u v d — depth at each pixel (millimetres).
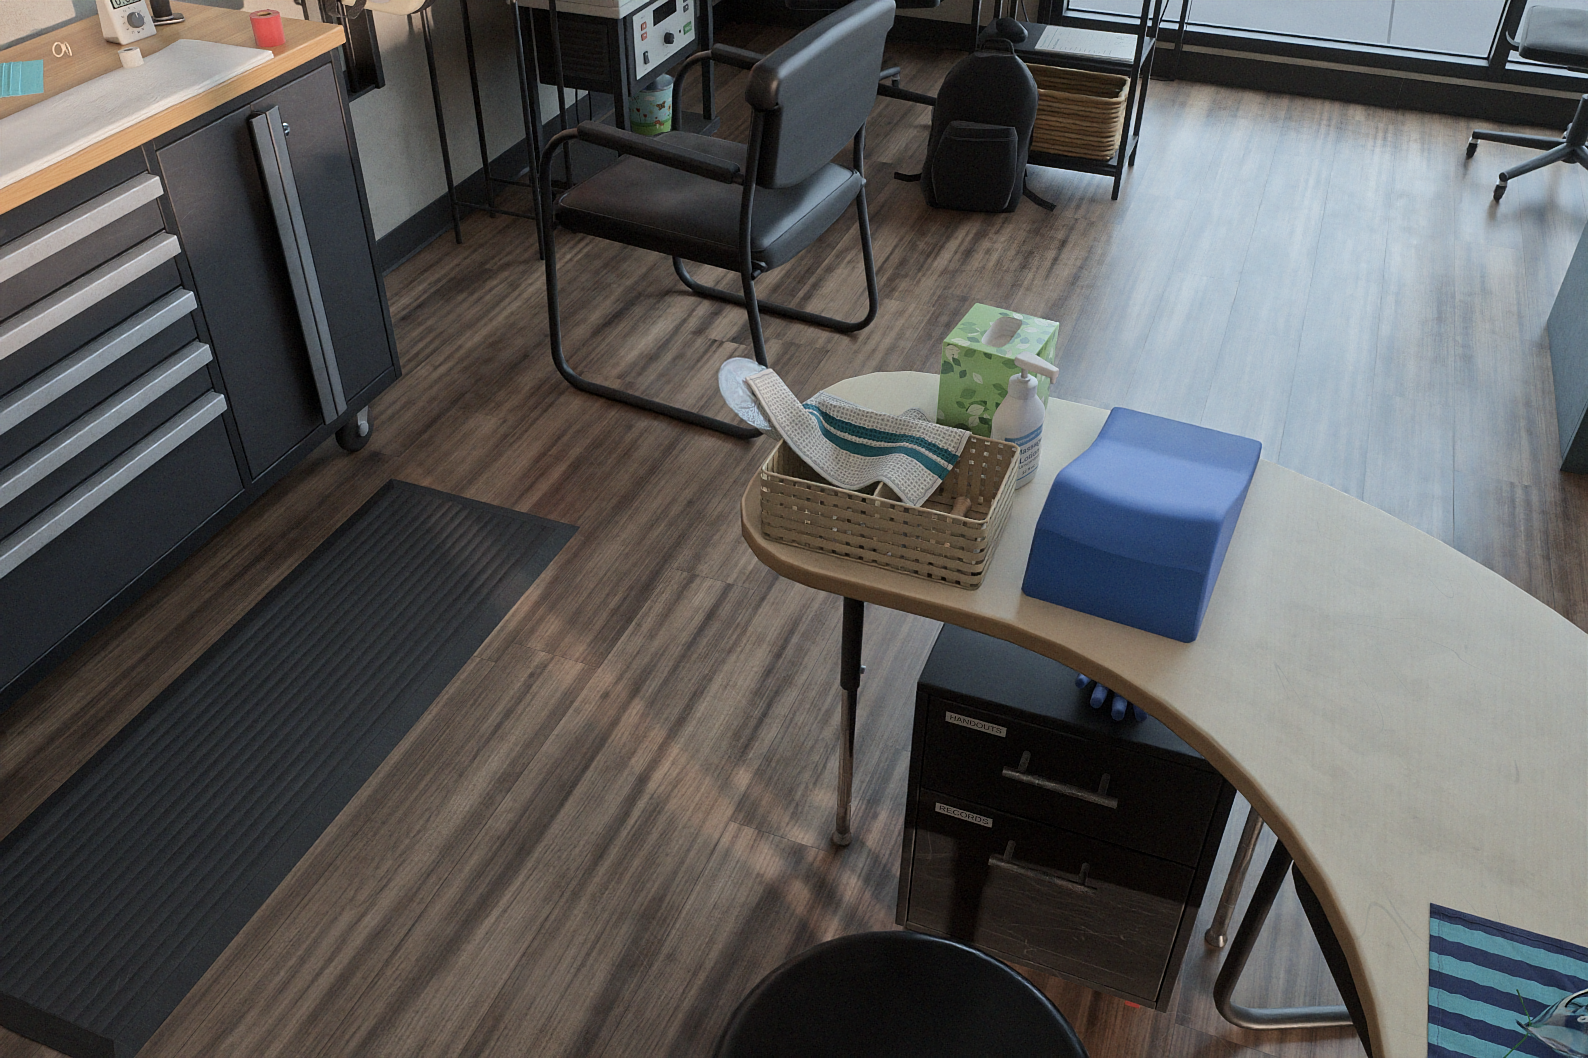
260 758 2243
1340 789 1246
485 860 2093
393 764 2249
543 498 2839
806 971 1348
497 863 2088
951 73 3804
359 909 2020
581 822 2152
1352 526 1561
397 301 3520
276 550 2698
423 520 2760
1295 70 4696
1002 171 3830
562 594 2594
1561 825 1214
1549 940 1116
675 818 2159
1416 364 3282
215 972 1934
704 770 2240
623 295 3549
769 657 2456
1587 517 2797
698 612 2554
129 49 2286
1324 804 1232
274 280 2495
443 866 2083
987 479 1568
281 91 2399
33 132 2051
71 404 2124
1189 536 1374
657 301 3524
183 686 2377
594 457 2959
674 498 2840
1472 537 2743
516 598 2580
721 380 1521
